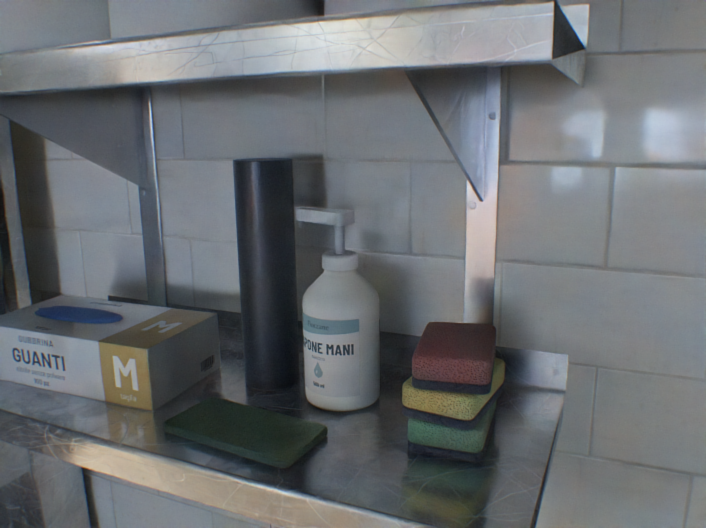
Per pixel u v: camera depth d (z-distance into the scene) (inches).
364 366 23.27
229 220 30.23
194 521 35.80
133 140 30.37
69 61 18.44
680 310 22.66
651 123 21.77
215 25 18.65
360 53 14.62
